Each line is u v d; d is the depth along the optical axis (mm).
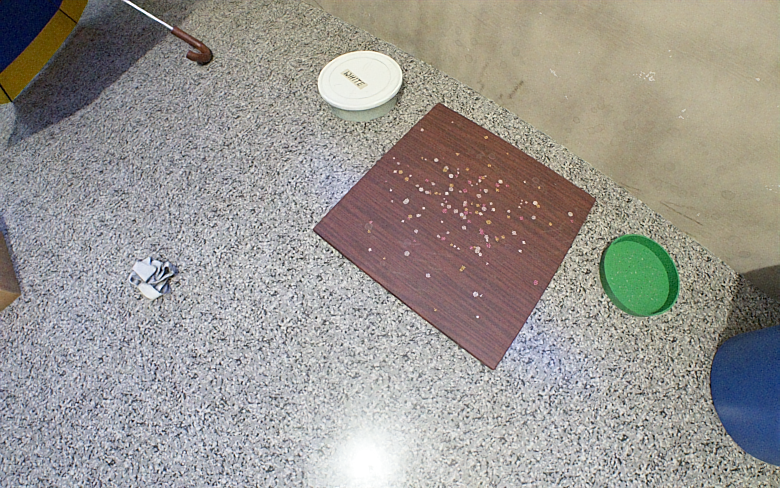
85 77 750
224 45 771
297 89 693
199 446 423
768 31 291
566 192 570
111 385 453
